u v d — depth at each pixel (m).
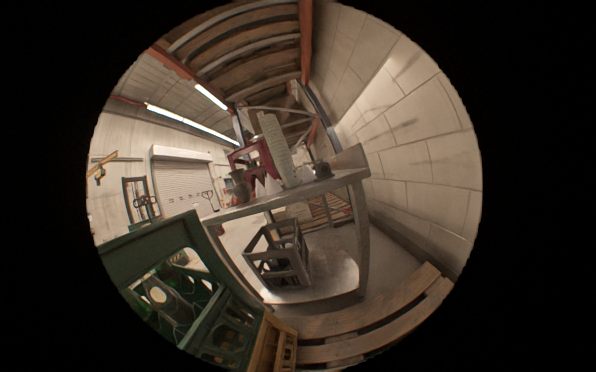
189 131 4.095
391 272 0.401
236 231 2.537
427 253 0.248
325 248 0.825
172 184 2.838
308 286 0.490
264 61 0.617
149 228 0.075
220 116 5.039
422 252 0.295
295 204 1.601
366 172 0.283
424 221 0.322
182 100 2.589
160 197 2.241
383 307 0.174
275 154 0.437
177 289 0.165
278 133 0.427
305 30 0.255
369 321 0.145
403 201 0.519
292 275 0.501
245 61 0.570
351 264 0.541
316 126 1.498
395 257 0.490
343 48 0.303
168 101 2.116
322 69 0.705
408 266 0.340
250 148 0.745
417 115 0.219
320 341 0.165
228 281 0.164
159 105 1.945
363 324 0.145
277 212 1.438
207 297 0.200
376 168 0.770
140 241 0.057
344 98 0.738
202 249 0.153
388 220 0.733
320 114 1.079
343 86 0.638
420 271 0.192
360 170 0.286
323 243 0.905
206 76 0.586
